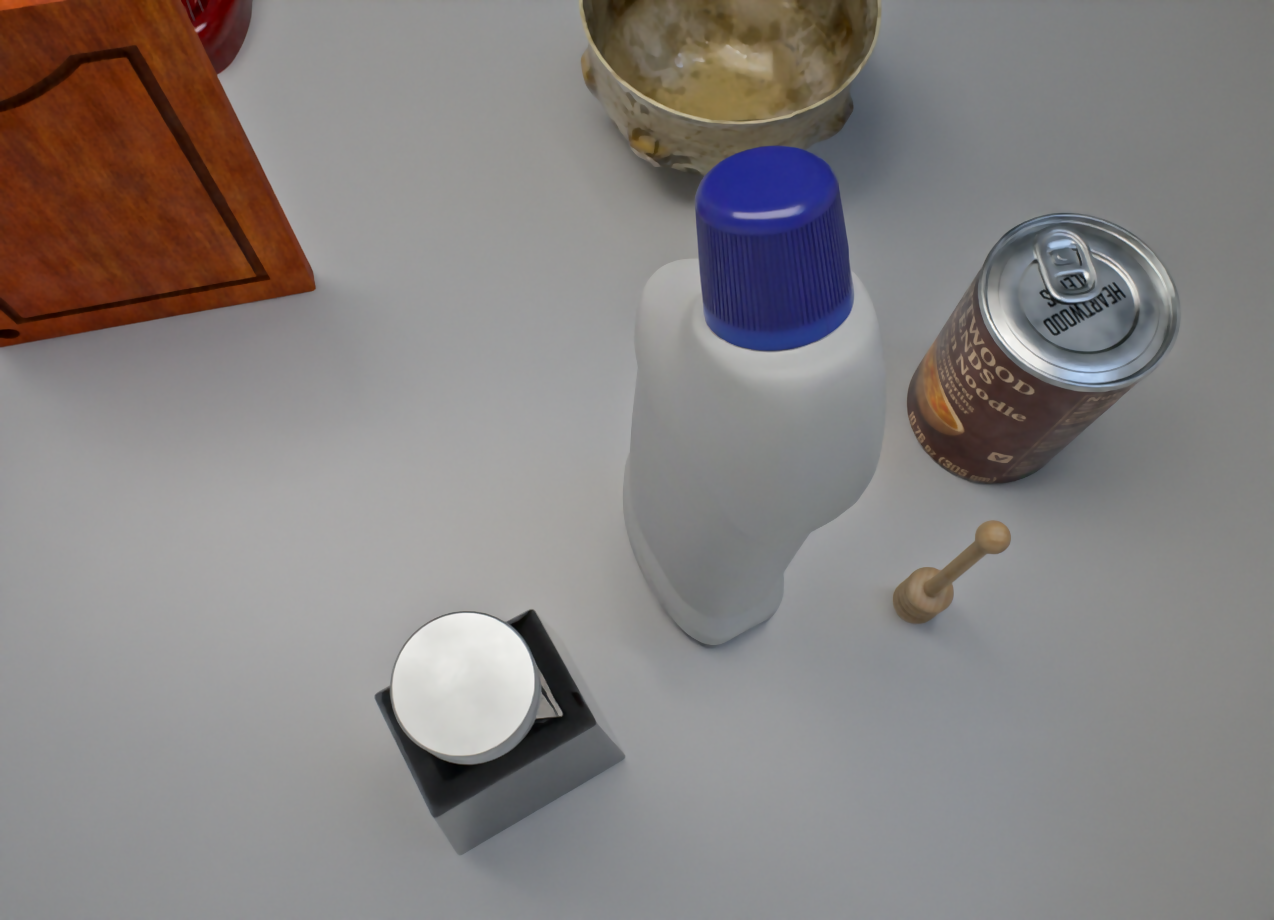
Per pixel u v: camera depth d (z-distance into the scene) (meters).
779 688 0.476
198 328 0.531
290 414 0.517
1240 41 0.606
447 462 0.510
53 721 0.465
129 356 0.525
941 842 0.455
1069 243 0.428
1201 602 0.494
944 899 0.447
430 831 0.453
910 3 0.611
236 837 0.450
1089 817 0.460
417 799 0.457
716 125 0.484
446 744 0.292
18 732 0.463
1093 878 0.451
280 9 0.601
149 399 0.518
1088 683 0.480
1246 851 0.456
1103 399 0.418
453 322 0.535
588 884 0.447
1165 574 0.498
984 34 0.604
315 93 0.581
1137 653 0.485
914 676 0.479
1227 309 0.547
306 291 0.538
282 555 0.493
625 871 0.449
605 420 0.519
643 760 0.464
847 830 0.456
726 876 0.449
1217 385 0.532
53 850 0.447
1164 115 0.588
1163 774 0.467
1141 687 0.480
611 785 0.461
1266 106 0.591
